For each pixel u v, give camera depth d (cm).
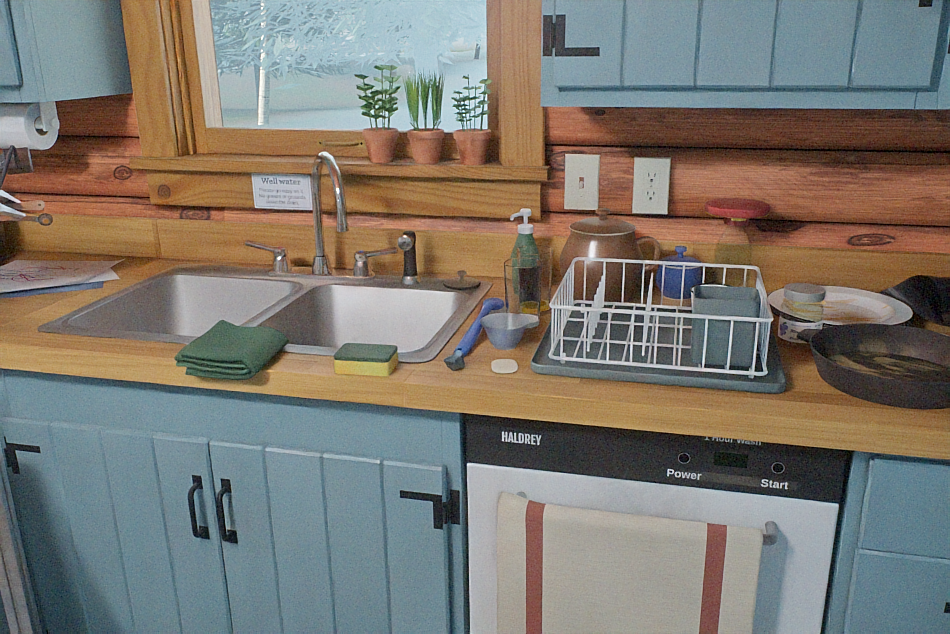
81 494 159.8
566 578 135.0
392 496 142.4
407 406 133.2
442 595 146.5
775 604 133.8
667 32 135.3
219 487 151.0
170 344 149.8
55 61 173.6
